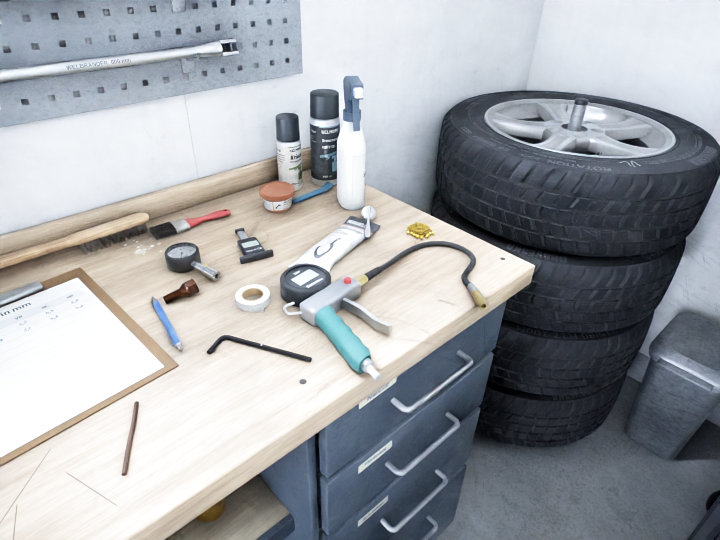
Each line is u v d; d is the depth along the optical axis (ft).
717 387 4.355
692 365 4.503
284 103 3.621
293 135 3.393
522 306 4.084
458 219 4.383
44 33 2.454
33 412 1.922
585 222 3.545
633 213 3.501
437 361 2.667
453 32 4.509
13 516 1.598
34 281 2.579
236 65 3.198
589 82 5.201
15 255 2.618
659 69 4.690
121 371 2.108
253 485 2.982
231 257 2.873
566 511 4.659
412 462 2.788
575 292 3.877
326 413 2.019
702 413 4.622
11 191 2.692
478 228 4.241
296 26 3.367
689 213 3.648
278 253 2.918
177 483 1.704
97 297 2.526
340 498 2.589
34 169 2.721
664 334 4.851
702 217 4.874
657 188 3.394
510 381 4.543
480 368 3.150
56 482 1.698
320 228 3.171
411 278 2.735
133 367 2.128
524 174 3.562
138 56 2.692
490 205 3.870
